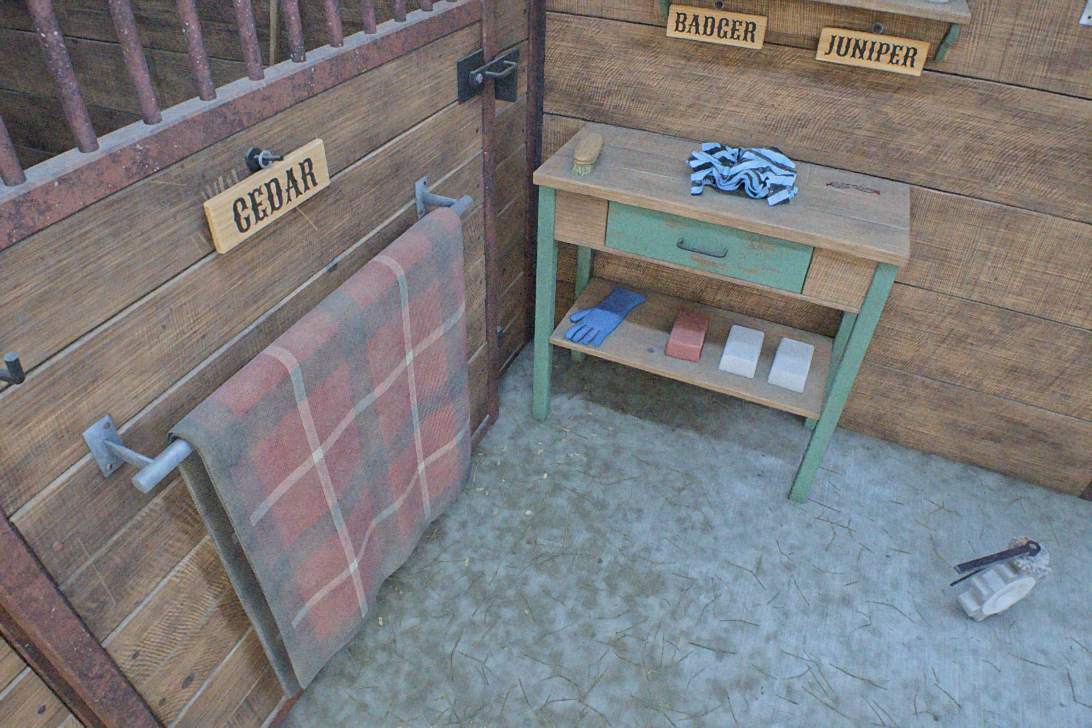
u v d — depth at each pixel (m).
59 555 0.841
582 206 1.752
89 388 0.824
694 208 1.614
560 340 2.042
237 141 0.936
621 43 1.851
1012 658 1.654
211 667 1.198
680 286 2.216
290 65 1.004
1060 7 1.421
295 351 0.997
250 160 0.962
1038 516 2.007
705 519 1.974
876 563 1.870
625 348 2.021
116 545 0.928
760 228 1.577
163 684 1.090
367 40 1.122
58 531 0.831
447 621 1.704
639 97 1.917
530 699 1.559
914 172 1.740
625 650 1.659
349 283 1.127
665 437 2.225
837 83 1.695
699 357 1.970
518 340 2.496
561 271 2.367
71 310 0.774
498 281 2.175
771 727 1.521
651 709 1.549
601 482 2.070
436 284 1.313
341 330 1.074
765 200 1.654
